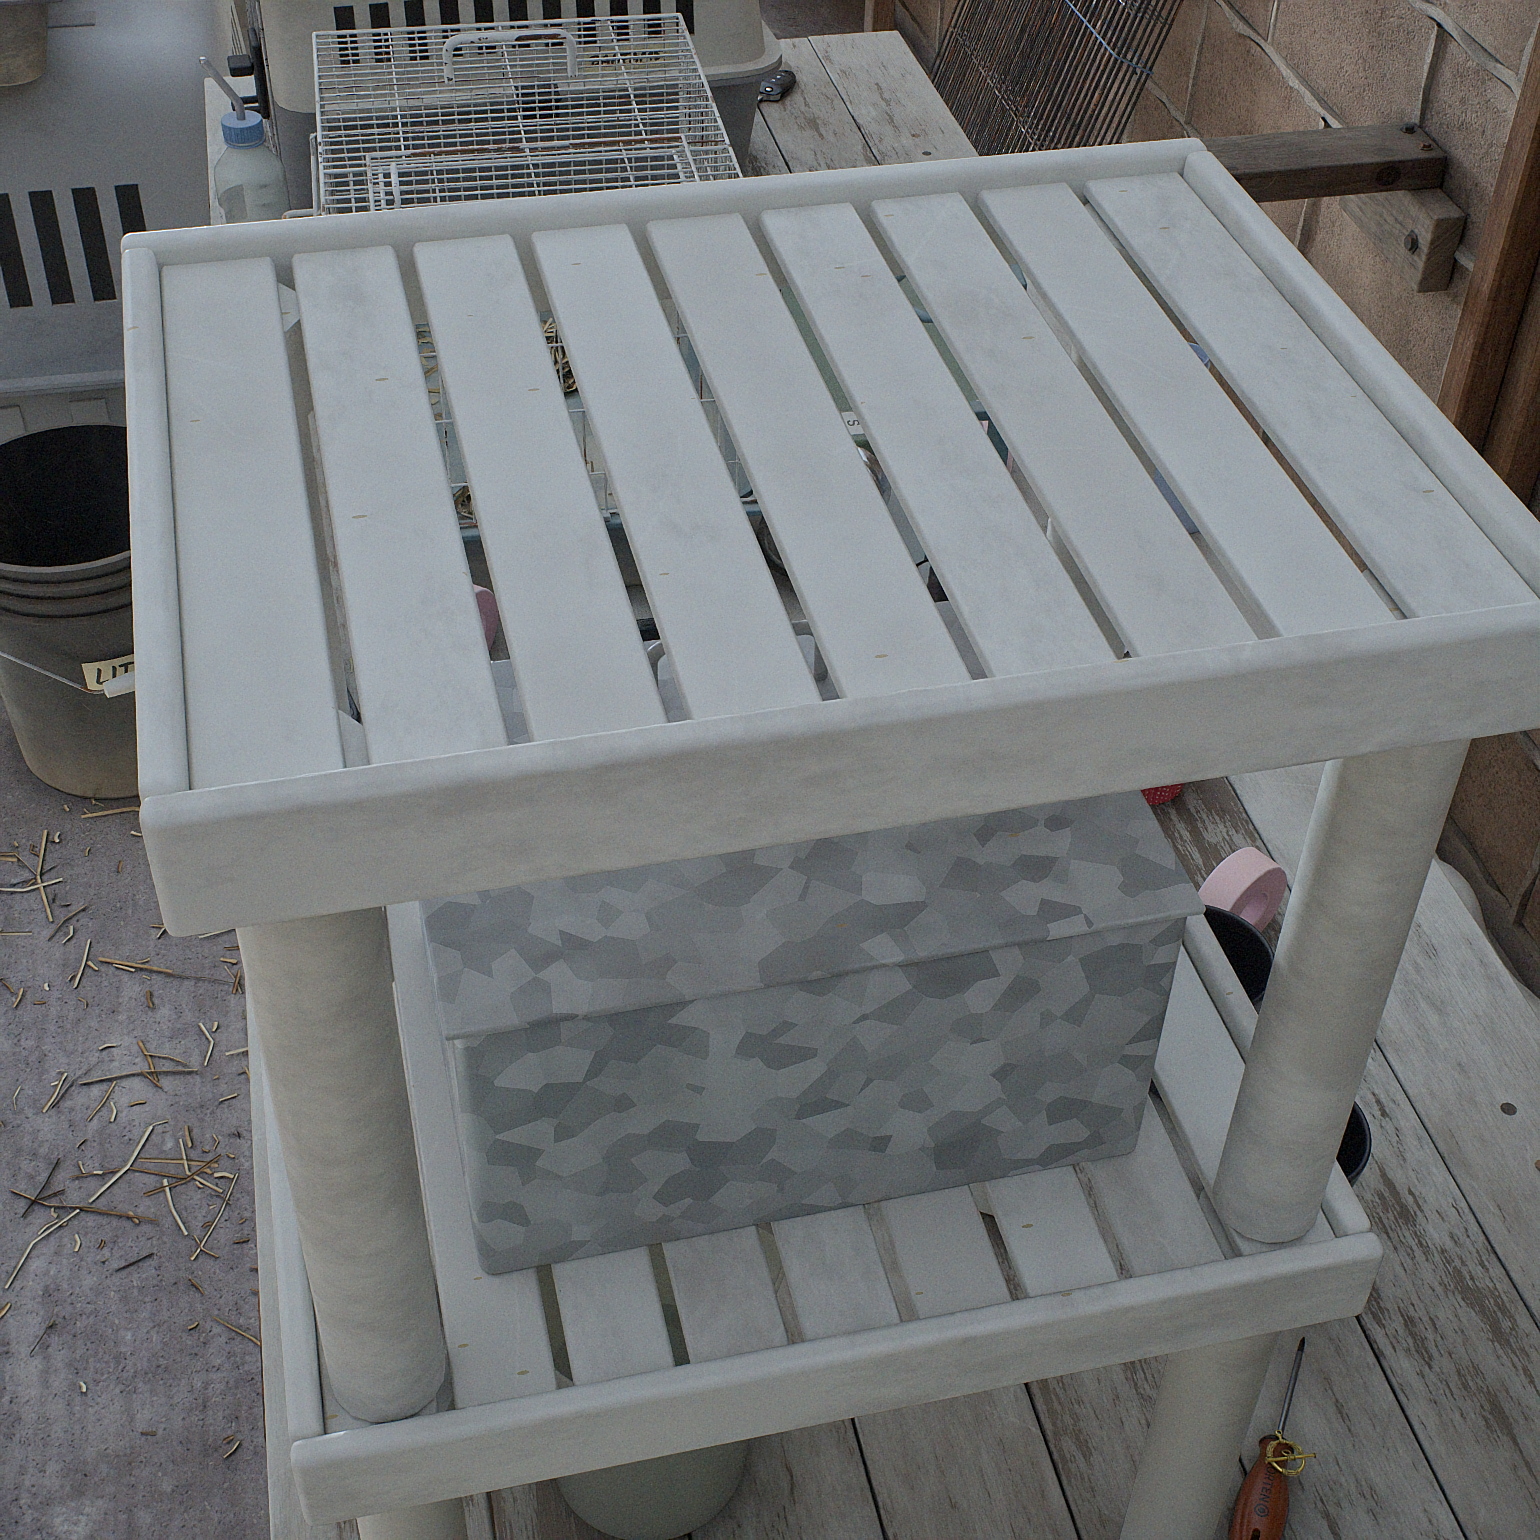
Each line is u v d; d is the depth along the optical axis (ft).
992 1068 2.616
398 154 5.232
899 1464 3.590
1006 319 2.447
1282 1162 2.600
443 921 2.450
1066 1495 3.560
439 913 2.459
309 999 1.993
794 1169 2.654
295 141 6.515
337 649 2.795
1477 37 7.453
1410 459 2.245
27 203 8.273
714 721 1.851
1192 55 9.862
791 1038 2.484
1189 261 2.562
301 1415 2.467
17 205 8.269
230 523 2.107
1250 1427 3.657
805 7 14.836
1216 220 2.644
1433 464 2.234
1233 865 4.382
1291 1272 2.657
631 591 5.417
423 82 5.607
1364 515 2.164
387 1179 2.209
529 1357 2.566
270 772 1.831
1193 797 4.873
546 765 1.809
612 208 2.589
